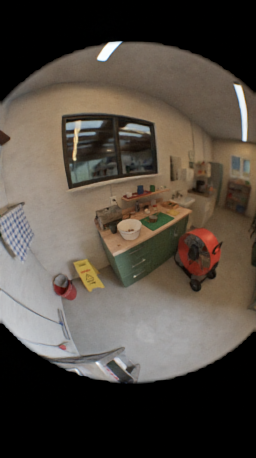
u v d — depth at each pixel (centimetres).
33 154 58.7
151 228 104.0
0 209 38.5
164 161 156.4
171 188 187.6
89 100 63.4
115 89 68.0
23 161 53.8
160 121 124.2
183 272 129.0
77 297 98.9
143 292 110.5
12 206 55.3
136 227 102.1
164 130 134.8
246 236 146.8
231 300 54.2
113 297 105.2
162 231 109.5
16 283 30.6
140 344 42.1
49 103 39.1
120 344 42.3
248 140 123.1
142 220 121.3
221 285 84.4
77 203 105.2
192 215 234.1
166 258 143.7
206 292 85.9
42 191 78.1
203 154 236.9
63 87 33.8
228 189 264.7
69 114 62.1
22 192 63.3
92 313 79.8
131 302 97.8
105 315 79.4
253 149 125.5
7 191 49.6
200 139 208.2
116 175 125.3
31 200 72.5
